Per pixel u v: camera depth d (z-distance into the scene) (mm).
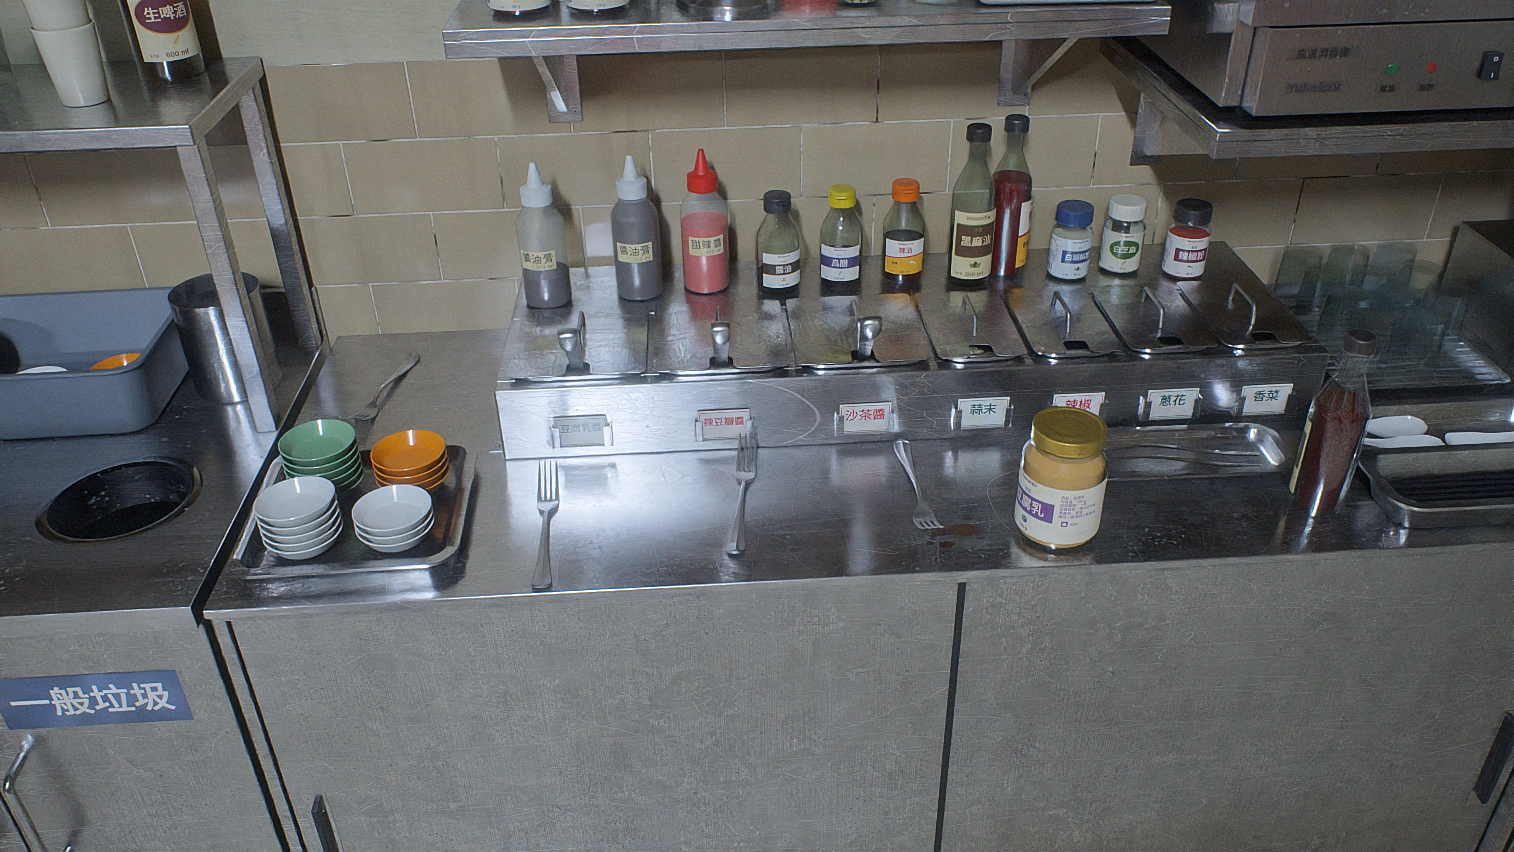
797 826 1491
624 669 1333
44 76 1463
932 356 1465
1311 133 1237
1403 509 1304
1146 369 1451
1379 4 1169
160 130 1303
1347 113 1268
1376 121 1245
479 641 1298
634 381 1426
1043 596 1337
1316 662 1419
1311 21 1174
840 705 1383
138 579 1286
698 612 1295
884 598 1301
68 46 1320
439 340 1725
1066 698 1425
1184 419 1485
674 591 1265
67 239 1644
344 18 1511
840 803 1473
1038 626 1361
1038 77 1511
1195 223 1584
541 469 1447
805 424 1463
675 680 1347
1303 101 1221
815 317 1537
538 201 1517
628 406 1434
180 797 1412
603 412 1437
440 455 1373
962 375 1440
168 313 1666
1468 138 1250
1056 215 1605
